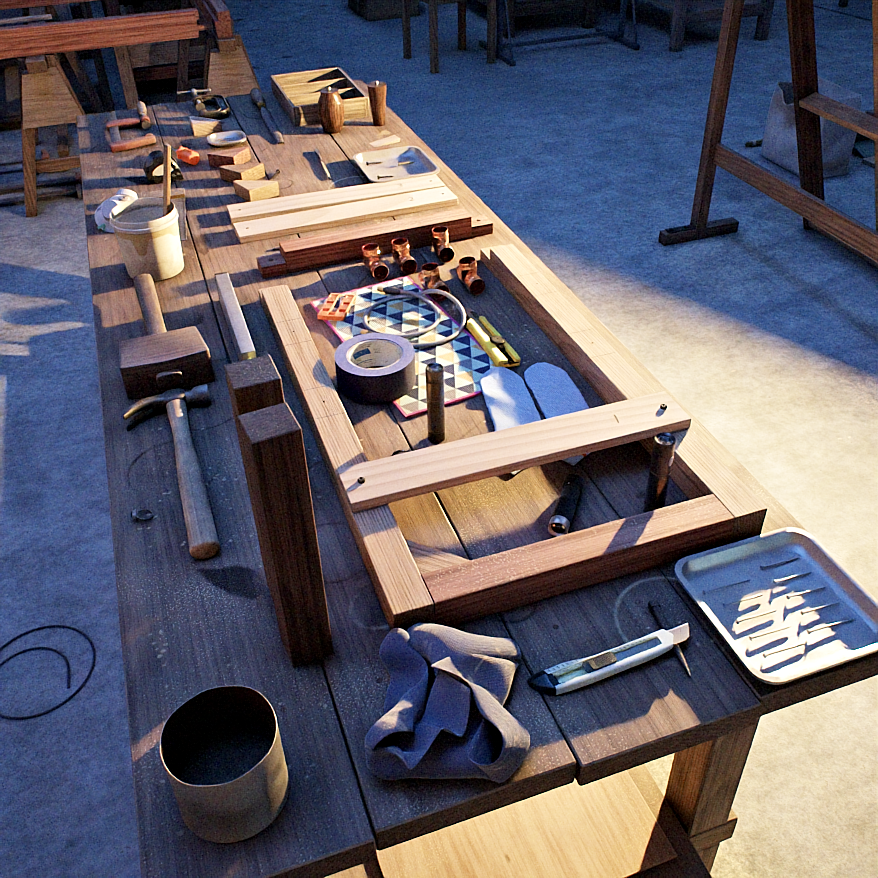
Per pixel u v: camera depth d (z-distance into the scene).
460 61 5.405
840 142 3.750
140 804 0.818
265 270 1.624
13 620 1.975
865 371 2.665
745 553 1.039
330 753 0.854
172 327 1.499
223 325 1.500
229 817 0.765
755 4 5.460
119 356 1.326
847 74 5.006
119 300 1.579
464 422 1.268
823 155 3.752
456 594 0.951
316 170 2.046
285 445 0.771
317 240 1.651
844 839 1.537
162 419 1.292
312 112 2.283
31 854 1.551
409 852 1.282
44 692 1.820
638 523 1.031
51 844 1.565
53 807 1.620
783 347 2.781
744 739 1.199
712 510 1.045
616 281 3.149
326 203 1.859
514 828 1.306
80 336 2.940
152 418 1.294
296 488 0.803
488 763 0.810
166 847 0.785
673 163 4.015
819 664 0.898
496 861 1.268
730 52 2.990
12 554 2.139
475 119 4.556
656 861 1.262
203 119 2.260
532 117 4.559
